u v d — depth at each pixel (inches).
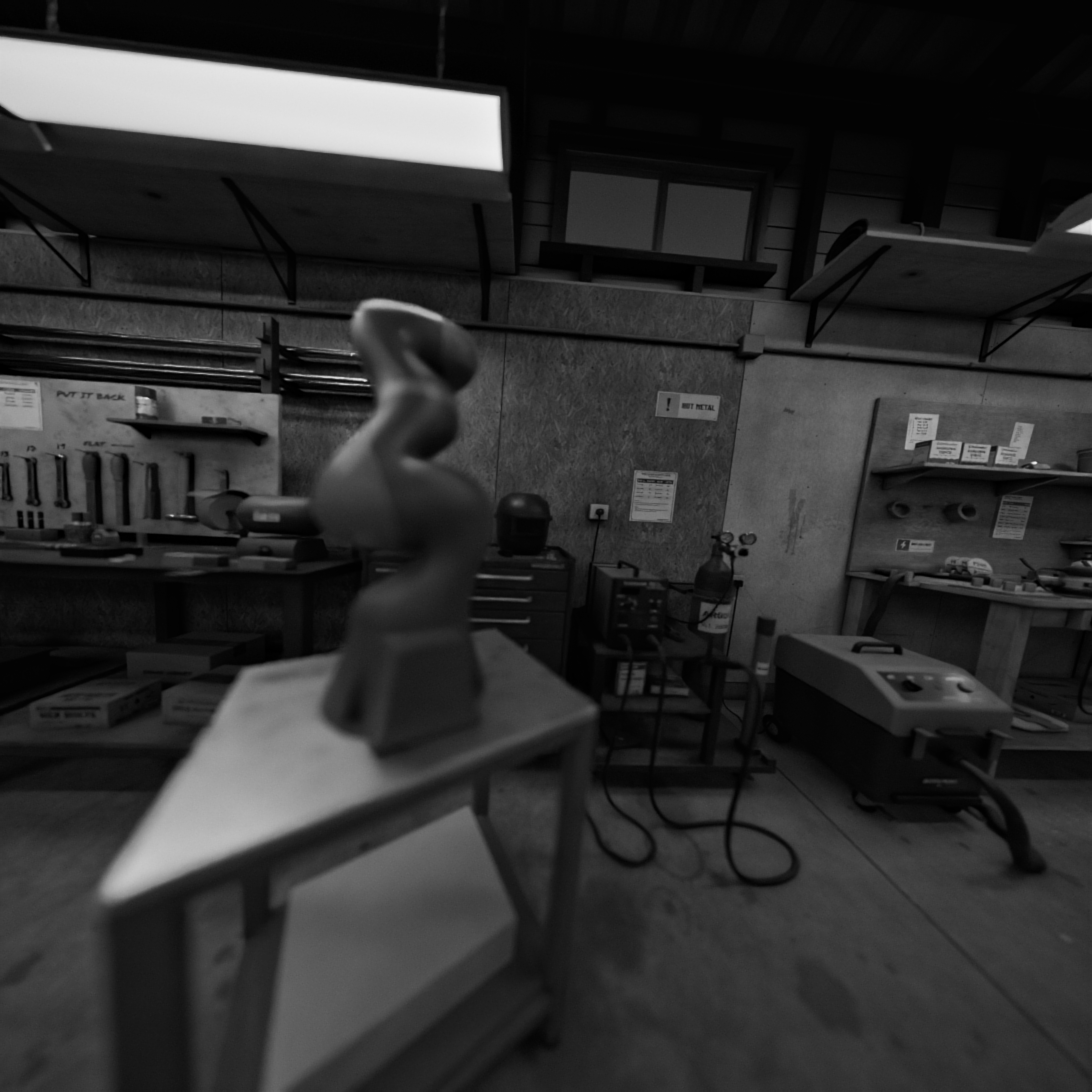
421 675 14.47
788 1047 20.74
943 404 57.96
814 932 26.82
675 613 60.56
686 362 55.96
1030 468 54.75
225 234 48.38
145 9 47.24
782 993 23.16
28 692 41.43
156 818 10.62
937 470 53.62
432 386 19.17
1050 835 37.06
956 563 57.16
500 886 22.30
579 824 18.80
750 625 61.45
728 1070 19.73
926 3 44.52
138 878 8.90
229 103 28.62
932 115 54.16
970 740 35.98
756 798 40.05
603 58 50.59
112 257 50.31
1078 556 61.08
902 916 28.30
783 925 27.19
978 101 49.48
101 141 32.67
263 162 33.66
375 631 15.81
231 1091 15.64
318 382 50.15
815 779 43.69
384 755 13.90
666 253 54.39
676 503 58.42
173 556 31.91
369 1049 16.05
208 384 52.80
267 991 18.93
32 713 34.60
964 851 34.58
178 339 48.28
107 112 29.72
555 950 19.36
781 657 51.17
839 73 52.35
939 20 47.91
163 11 47.36
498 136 30.00
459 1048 17.27
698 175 56.25
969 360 58.16
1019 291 51.21
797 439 58.19
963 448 52.91
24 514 46.23
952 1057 20.68
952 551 60.95
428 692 14.75
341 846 31.69
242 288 51.61
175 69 26.95
